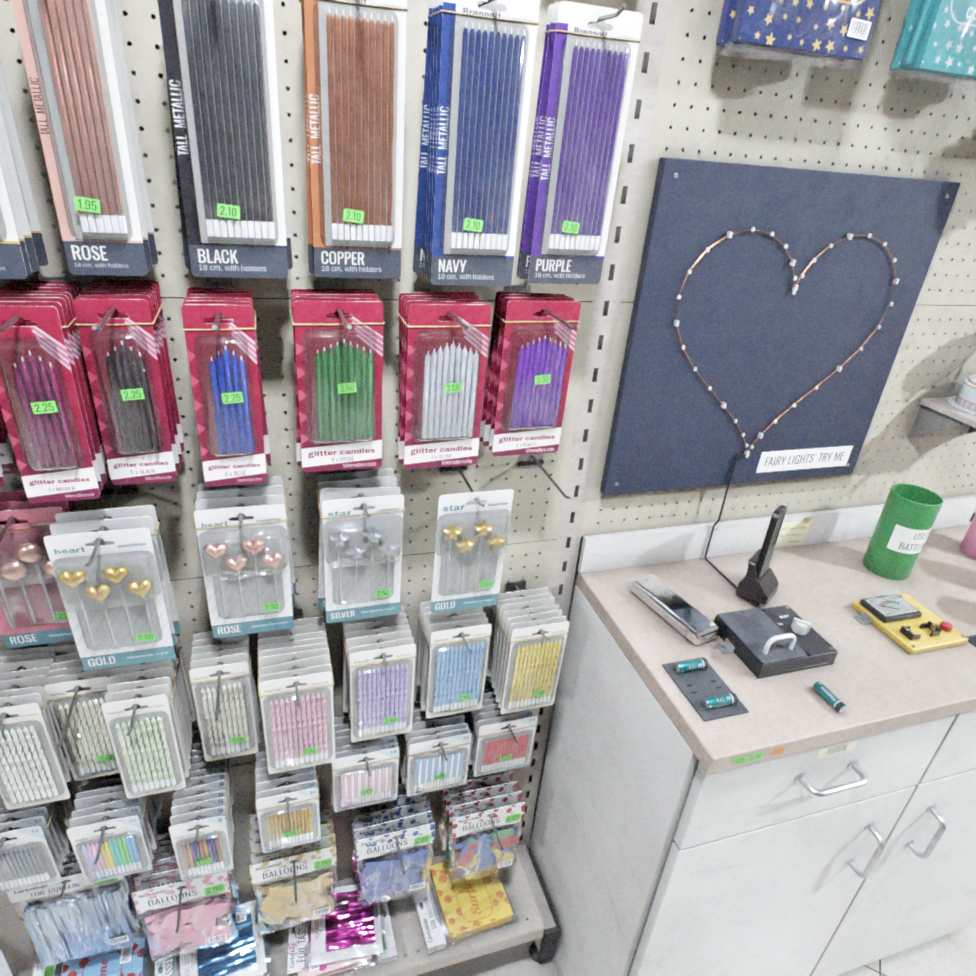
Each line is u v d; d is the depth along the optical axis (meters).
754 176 0.911
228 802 1.045
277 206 0.687
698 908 1.056
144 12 0.657
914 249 1.050
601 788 1.153
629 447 1.064
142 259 0.673
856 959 1.392
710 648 1.022
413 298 0.775
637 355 0.988
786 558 1.271
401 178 0.718
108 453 0.742
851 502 1.319
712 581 1.183
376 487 0.887
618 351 0.999
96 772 0.961
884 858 1.186
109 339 0.685
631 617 1.074
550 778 1.383
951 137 0.999
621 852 1.098
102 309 0.669
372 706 1.020
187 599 0.976
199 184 0.657
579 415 1.031
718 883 1.036
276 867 1.123
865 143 0.960
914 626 1.093
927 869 1.274
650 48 0.813
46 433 0.684
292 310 0.770
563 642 1.085
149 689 0.875
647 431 1.060
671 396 1.042
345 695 1.086
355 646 0.999
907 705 0.947
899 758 1.022
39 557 0.793
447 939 1.307
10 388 0.653
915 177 1.012
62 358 0.654
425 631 1.053
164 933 1.105
